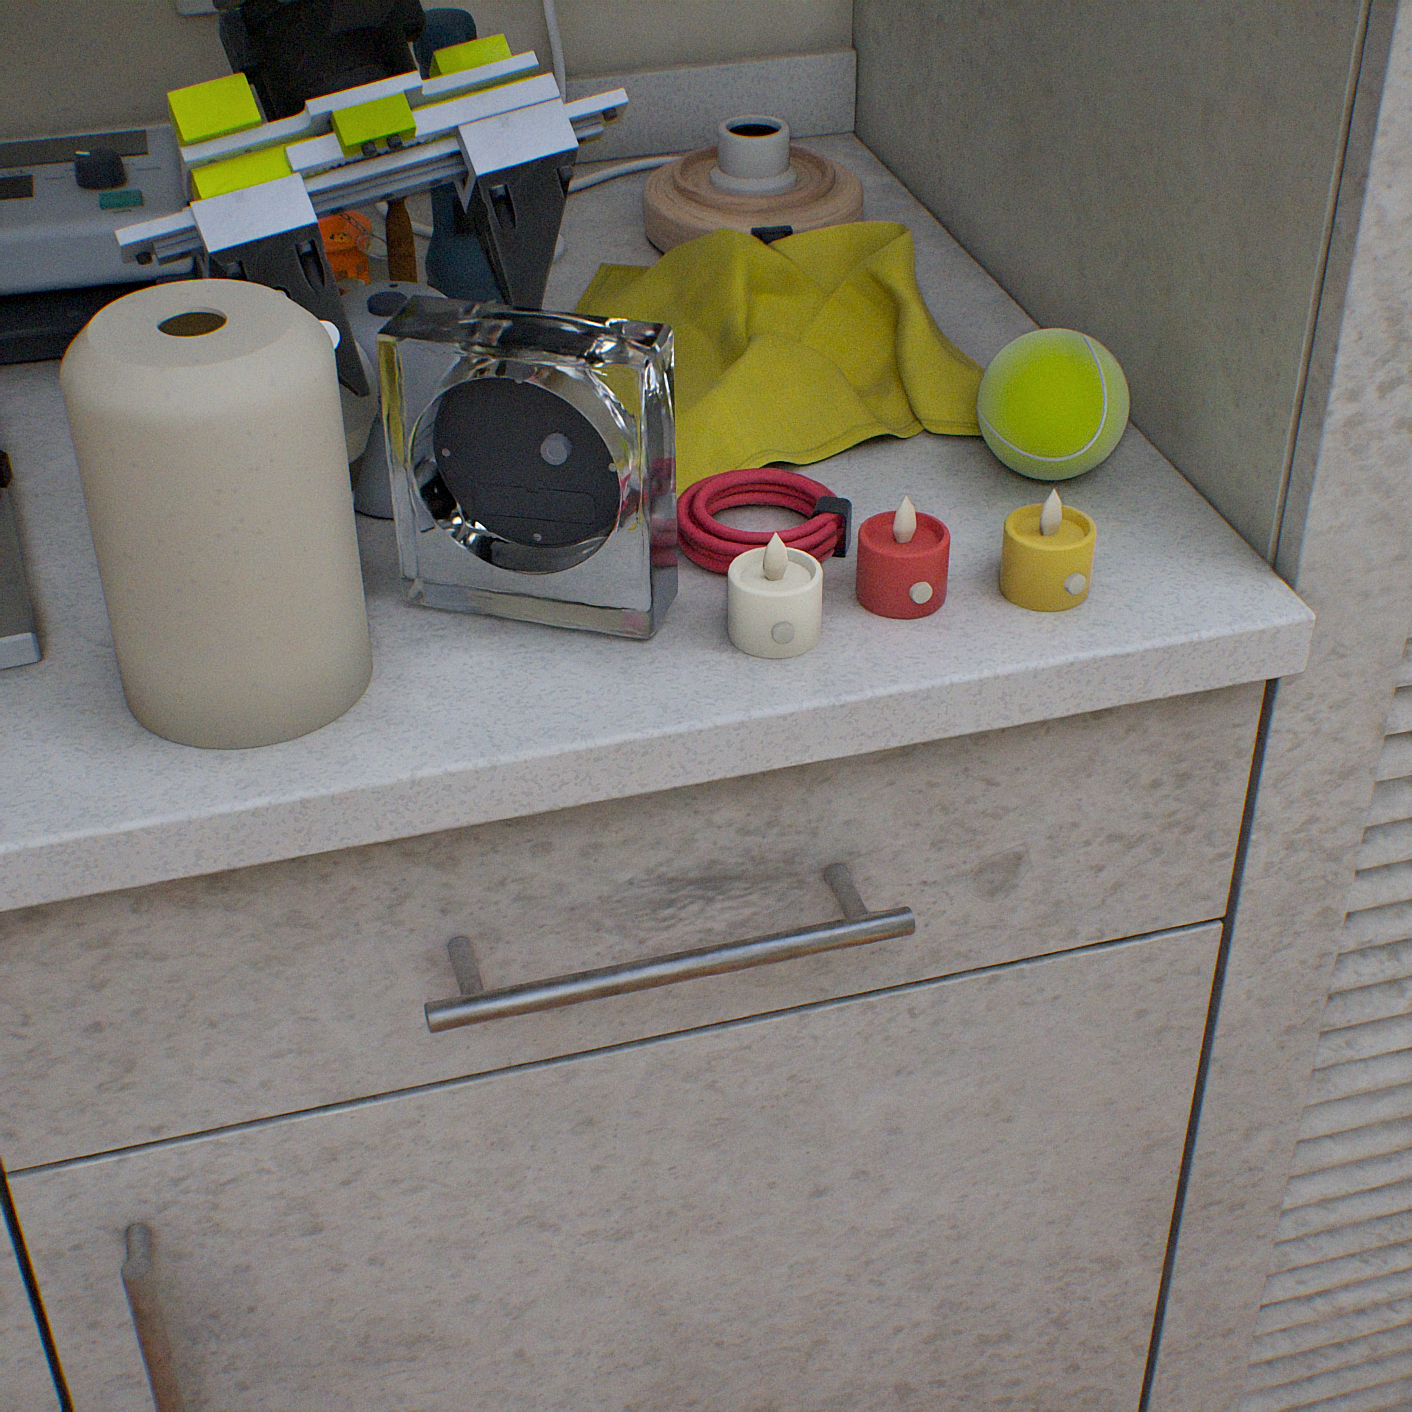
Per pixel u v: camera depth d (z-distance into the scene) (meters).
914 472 0.953
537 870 0.850
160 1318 0.874
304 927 0.833
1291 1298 1.190
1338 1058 1.070
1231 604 0.863
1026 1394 1.154
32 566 0.895
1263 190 0.845
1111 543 0.902
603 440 0.813
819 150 1.272
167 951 0.821
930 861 0.908
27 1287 0.903
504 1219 0.959
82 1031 0.831
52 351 1.044
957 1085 0.995
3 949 0.799
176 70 1.174
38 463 0.967
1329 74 0.785
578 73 1.239
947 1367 1.119
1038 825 0.914
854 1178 1.012
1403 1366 1.255
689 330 1.043
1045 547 0.843
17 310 1.034
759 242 1.027
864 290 1.019
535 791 0.795
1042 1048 0.997
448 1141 0.922
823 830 0.881
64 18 1.142
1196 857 0.953
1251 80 0.839
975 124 1.116
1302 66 0.802
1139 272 0.962
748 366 0.972
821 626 0.852
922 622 0.854
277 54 0.801
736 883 0.884
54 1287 0.904
